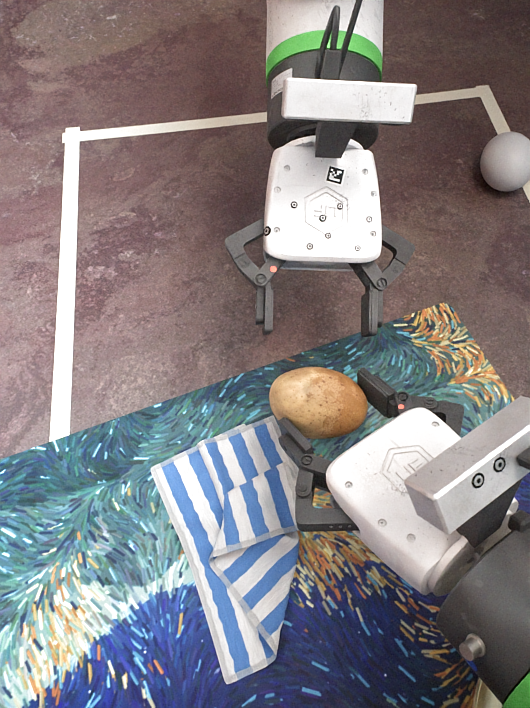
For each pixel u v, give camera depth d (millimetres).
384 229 487
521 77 820
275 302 631
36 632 467
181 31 878
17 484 527
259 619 461
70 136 763
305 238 459
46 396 575
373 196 468
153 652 459
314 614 472
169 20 891
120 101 798
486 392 572
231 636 463
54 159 742
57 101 798
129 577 487
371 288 481
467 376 580
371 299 474
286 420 446
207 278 647
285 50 459
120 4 912
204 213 696
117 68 834
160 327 615
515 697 295
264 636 452
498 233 679
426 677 451
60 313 624
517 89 807
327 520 391
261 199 707
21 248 669
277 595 470
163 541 501
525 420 292
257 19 893
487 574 313
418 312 619
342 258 462
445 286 641
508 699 300
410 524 358
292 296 635
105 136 763
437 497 268
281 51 462
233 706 441
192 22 889
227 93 807
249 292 638
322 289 639
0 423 560
